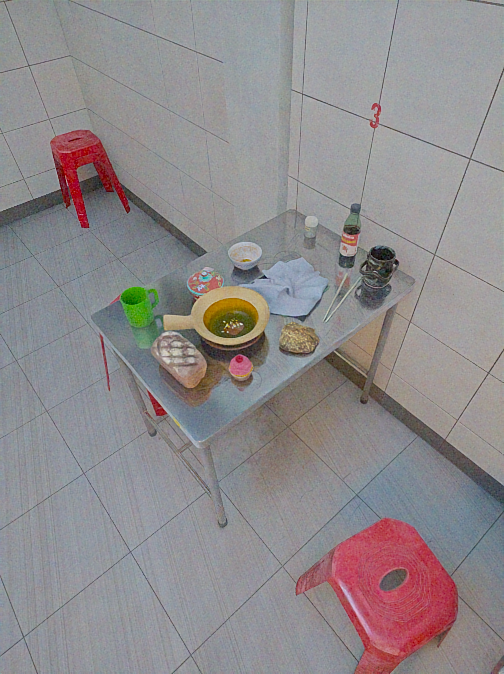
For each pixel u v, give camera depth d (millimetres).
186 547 1608
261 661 1380
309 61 1331
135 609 1485
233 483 1760
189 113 1993
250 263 1428
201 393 1155
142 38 1985
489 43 946
